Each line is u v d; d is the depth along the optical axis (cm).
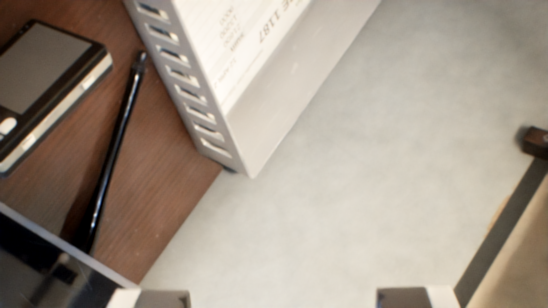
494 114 89.1
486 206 84.8
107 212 80.4
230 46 82.8
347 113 93.6
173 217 88.9
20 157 59.1
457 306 17.2
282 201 90.7
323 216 88.7
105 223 80.8
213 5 78.4
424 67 93.8
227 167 94.3
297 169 92.0
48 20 66.0
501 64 91.6
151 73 77.6
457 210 85.4
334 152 91.8
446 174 87.4
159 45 73.3
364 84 94.7
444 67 93.2
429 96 92.0
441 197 86.4
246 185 92.7
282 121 87.2
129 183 81.2
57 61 61.3
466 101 90.6
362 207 88.1
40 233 62.6
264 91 89.2
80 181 75.8
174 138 83.9
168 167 85.0
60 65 61.1
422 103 91.8
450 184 86.8
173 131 83.3
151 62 77.0
